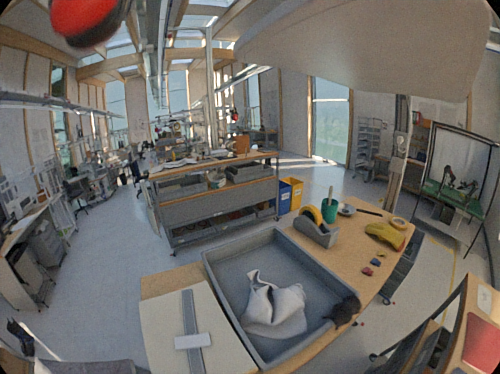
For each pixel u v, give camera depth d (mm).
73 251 1798
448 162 1658
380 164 3967
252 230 2499
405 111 573
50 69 2354
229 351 241
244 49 312
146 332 257
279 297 353
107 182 3722
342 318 276
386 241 564
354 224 710
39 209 1211
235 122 11278
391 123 3311
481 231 1137
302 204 3123
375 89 560
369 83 489
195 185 1901
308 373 719
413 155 2971
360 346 806
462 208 1092
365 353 729
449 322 487
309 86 5356
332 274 401
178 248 2155
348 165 4974
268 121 8393
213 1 3794
